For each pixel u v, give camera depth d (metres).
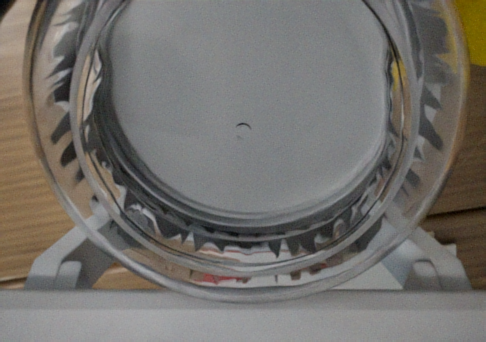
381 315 0.105
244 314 0.105
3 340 0.101
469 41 0.193
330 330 0.102
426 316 0.105
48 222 0.280
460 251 0.279
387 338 0.101
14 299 0.109
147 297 0.109
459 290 0.111
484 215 0.270
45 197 0.273
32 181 0.269
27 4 0.231
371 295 0.110
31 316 0.105
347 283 0.283
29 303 0.108
